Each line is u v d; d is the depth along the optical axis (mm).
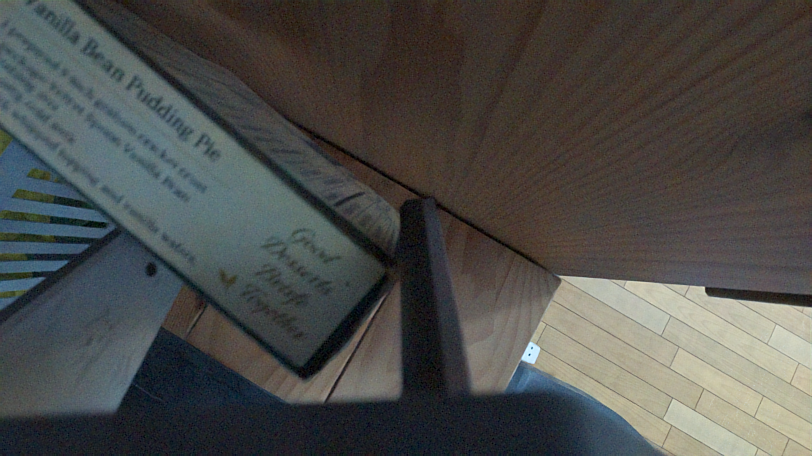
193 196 76
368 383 304
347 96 200
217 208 76
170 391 294
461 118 152
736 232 121
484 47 104
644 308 1139
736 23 64
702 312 1143
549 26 85
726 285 161
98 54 72
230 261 77
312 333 79
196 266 77
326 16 135
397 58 135
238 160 75
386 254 78
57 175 75
